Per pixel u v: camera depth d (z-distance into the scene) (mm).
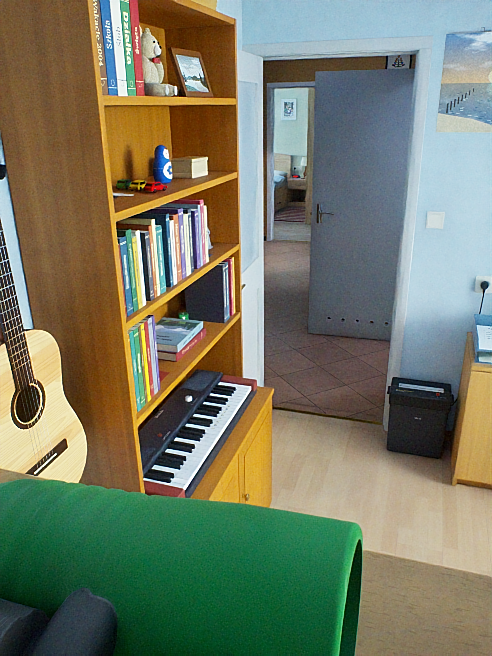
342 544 128
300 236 7929
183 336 1833
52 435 1307
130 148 1759
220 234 2103
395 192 3935
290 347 4298
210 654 118
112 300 1303
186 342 1835
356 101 3783
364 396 3558
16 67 1159
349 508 2571
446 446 3022
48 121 1182
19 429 1195
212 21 1733
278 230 8335
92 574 134
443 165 2572
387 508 2566
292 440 3104
